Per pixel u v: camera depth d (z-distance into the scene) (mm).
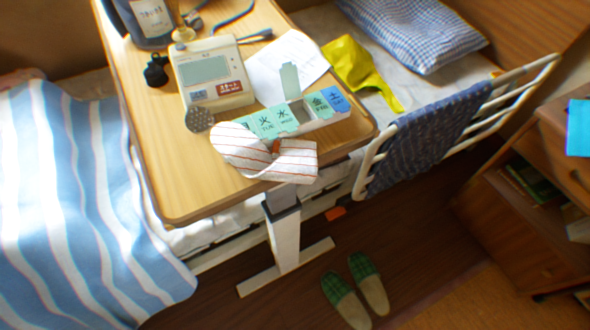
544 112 756
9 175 735
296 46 658
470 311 1077
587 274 831
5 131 807
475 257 1179
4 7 953
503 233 1037
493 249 1110
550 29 1010
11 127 815
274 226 649
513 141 867
